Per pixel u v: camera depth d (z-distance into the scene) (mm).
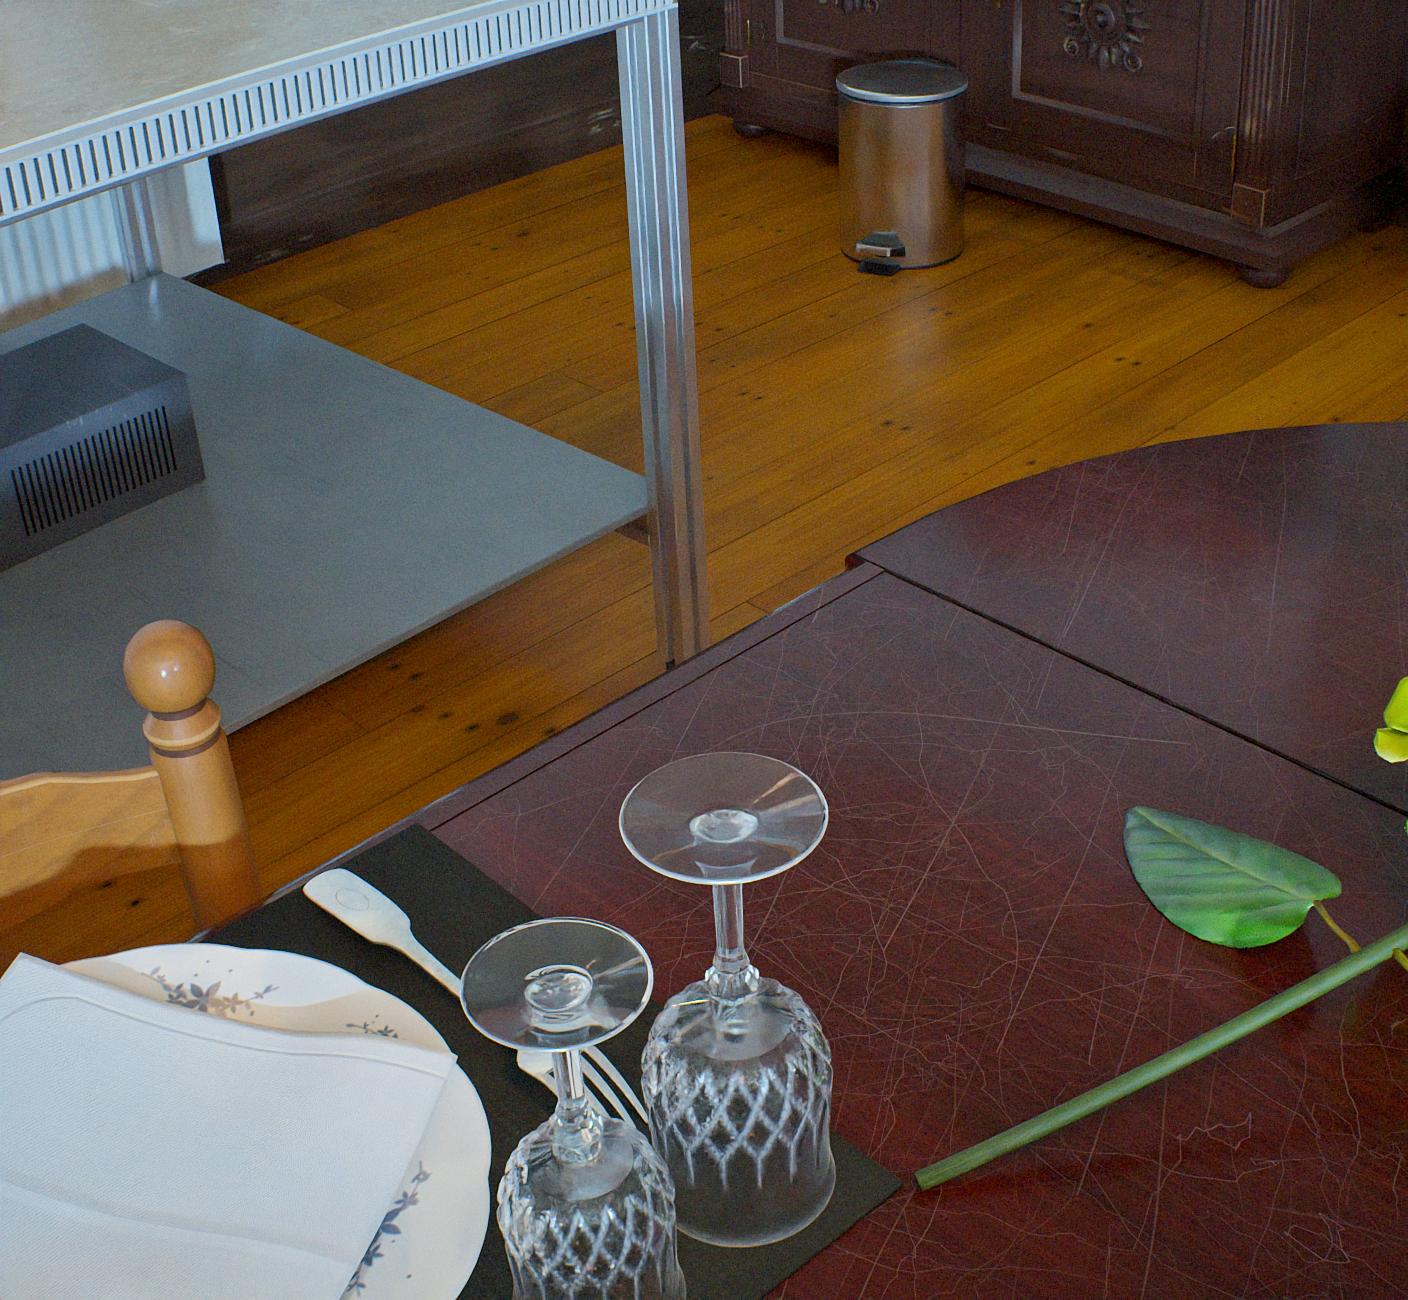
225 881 848
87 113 1449
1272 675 922
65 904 1969
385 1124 653
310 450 2346
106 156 1426
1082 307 3230
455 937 778
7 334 2739
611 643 2372
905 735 892
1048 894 791
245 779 2154
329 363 2574
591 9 1740
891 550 1040
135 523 2204
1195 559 1020
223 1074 687
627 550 2569
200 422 2434
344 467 2302
